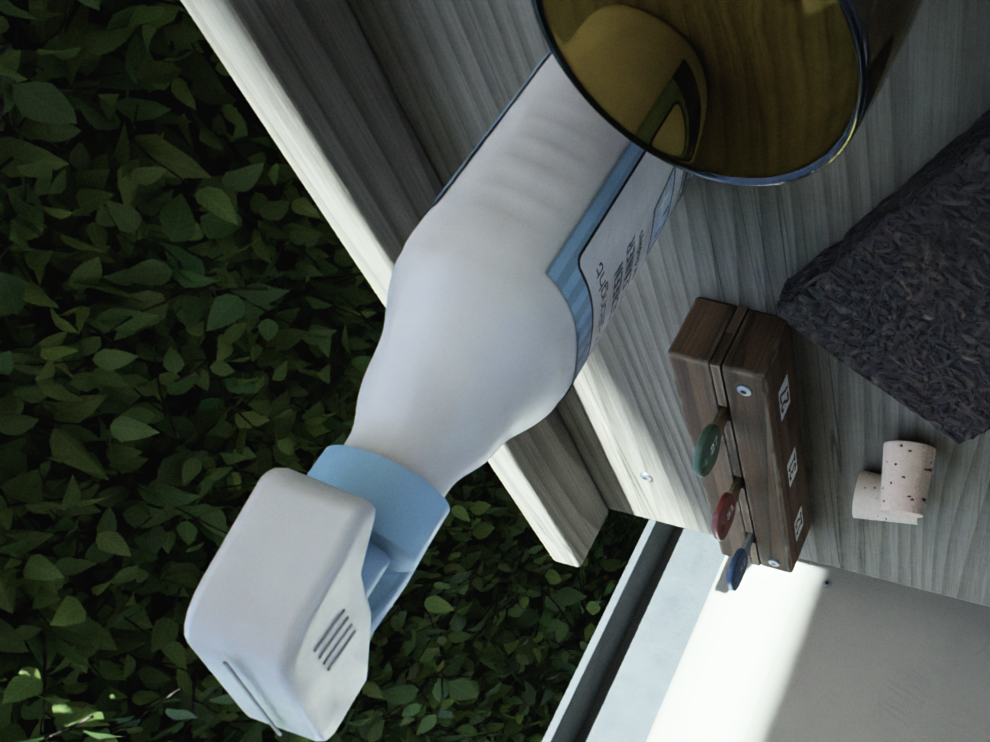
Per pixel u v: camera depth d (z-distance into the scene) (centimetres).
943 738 75.3
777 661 78.8
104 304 111.9
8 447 106.0
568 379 29.9
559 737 125.6
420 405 25.4
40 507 105.1
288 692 22.6
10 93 88.7
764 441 44.6
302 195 142.0
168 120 117.2
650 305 44.2
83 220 112.4
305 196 142.3
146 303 114.1
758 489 48.7
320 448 149.8
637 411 52.7
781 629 80.4
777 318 41.9
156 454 132.9
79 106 105.4
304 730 25.8
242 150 129.3
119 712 128.0
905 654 78.9
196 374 123.9
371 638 172.9
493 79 35.3
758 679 78.2
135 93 118.8
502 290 25.4
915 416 45.5
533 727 247.1
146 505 122.6
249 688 23.3
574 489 59.1
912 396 40.8
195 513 127.8
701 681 78.4
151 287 114.5
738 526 53.0
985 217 31.6
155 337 120.2
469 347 25.5
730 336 41.3
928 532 54.6
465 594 205.6
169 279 113.5
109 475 126.7
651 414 52.5
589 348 30.5
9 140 95.6
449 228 25.5
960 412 40.8
